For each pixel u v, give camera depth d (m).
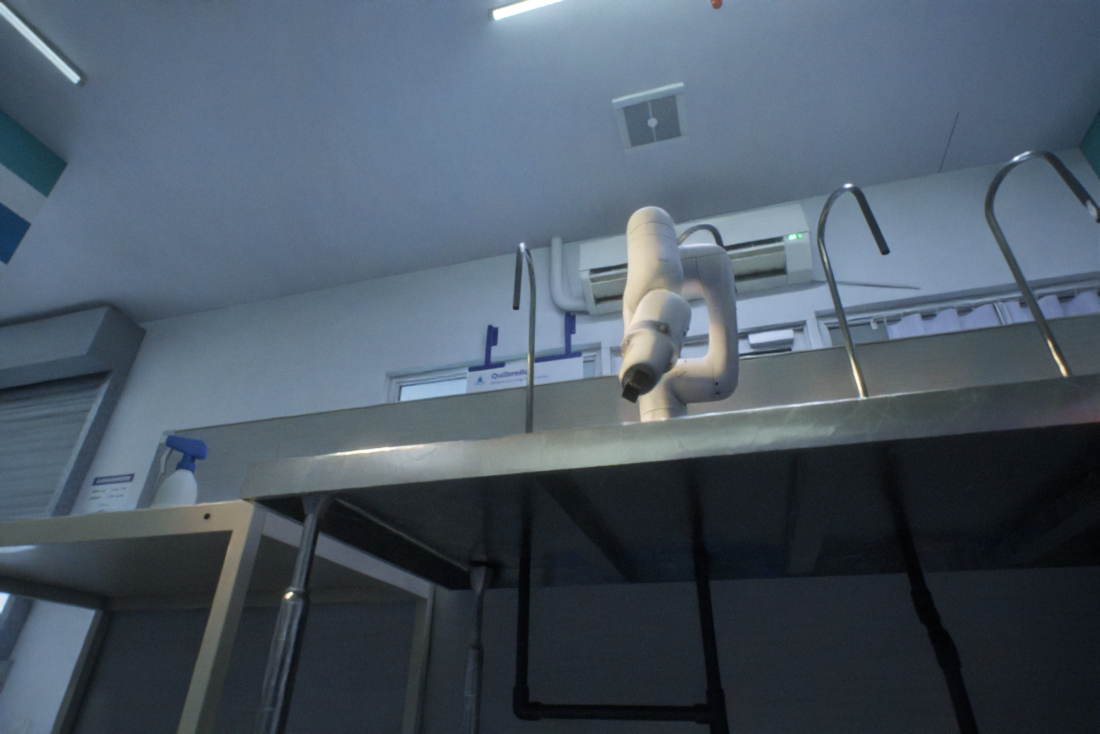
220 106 2.705
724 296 1.029
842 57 2.455
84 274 3.758
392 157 2.932
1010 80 2.526
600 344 3.054
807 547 0.914
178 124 2.791
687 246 1.051
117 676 1.400
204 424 3.542
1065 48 2.404
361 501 0.868
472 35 2.404
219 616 0.752
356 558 1.025
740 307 2.899
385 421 1.543
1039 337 1.185
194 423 3.570
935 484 0.755
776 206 3.134
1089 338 1.157
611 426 0.650
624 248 3.003
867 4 2.274
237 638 1.360
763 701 1.021
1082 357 1.144
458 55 2.478
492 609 1.228
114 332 3.914
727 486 0.779
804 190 3.063
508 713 1.124
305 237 3.433
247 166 2.997
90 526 0.889
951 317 2.509
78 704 1.377
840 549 1.036
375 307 3.615
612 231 3.342
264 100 2.674
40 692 2.958
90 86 2.631
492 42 2.428
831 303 2.772
